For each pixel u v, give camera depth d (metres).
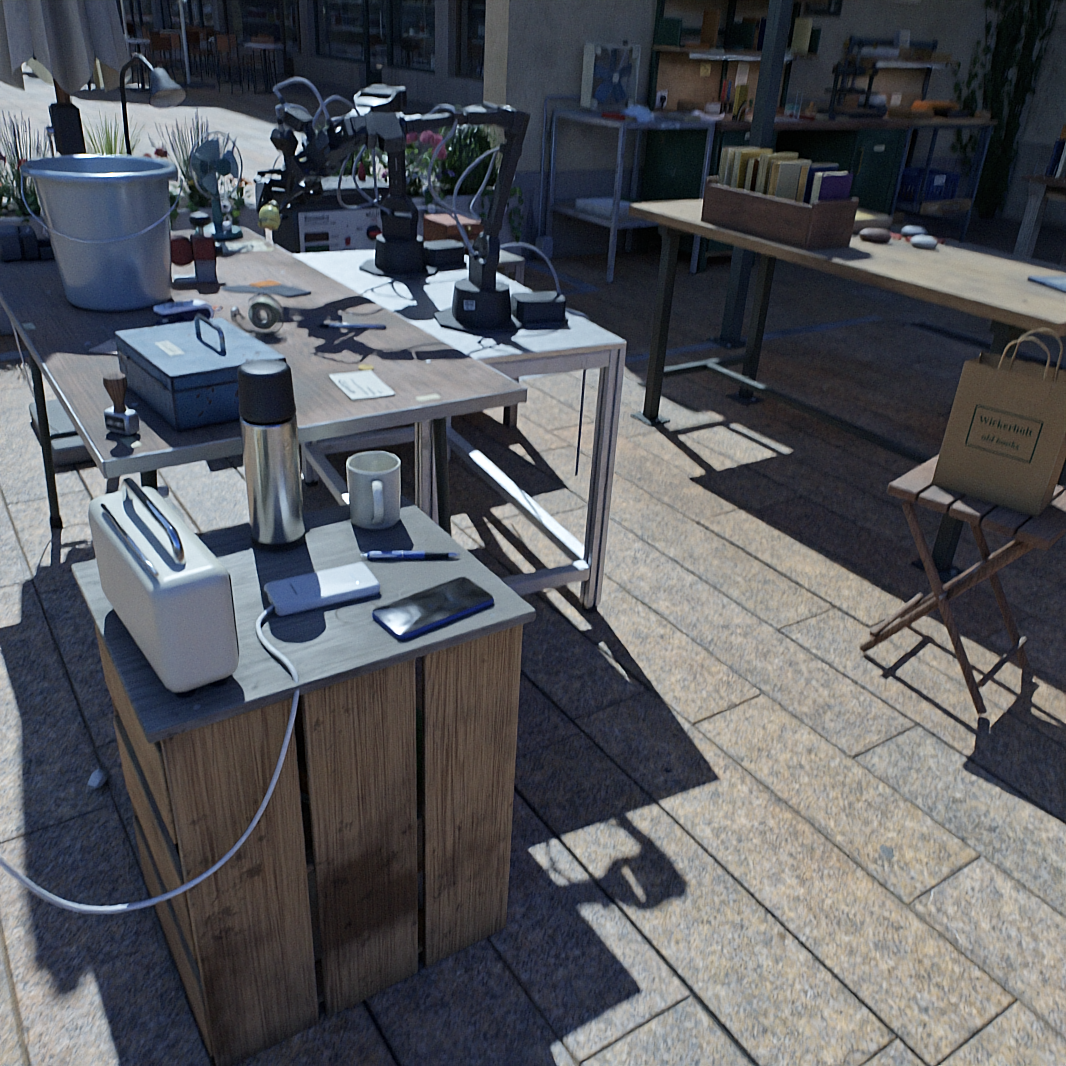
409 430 3.036
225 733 1.078
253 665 1.120
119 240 1.862
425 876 1.382
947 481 2.059
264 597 1.250
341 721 1.166
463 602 1.248
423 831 1.344
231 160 2.529
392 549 1.380
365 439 2.966
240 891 1.192
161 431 1.413
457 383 1.667
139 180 1.816
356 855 1.281
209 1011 1.251
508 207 5.171
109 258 1.872
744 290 4.425
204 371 1.396
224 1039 1.289
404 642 1.177
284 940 1.273
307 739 1.149
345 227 2.921
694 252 5.740
